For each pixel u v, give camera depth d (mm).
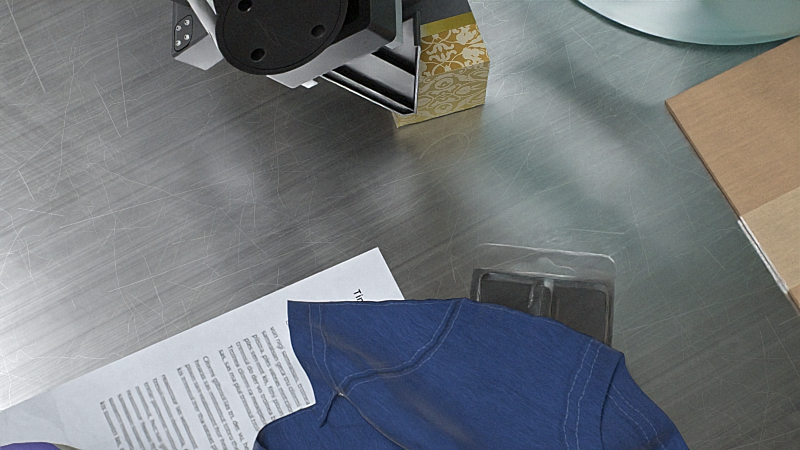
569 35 1021
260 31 772
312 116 997
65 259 960
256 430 924
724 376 942
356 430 923
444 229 972
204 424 925
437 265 963
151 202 974
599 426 901
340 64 880
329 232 970
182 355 939
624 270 964
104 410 927
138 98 999
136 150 987
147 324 947
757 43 1021
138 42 1013
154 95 1000
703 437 928
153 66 1007
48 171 981
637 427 909
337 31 790
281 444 918
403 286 958
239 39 770
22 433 921
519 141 993
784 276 960
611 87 1008
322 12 779
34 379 934
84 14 1020
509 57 1014
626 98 1005
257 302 952
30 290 953
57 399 929
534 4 1028
